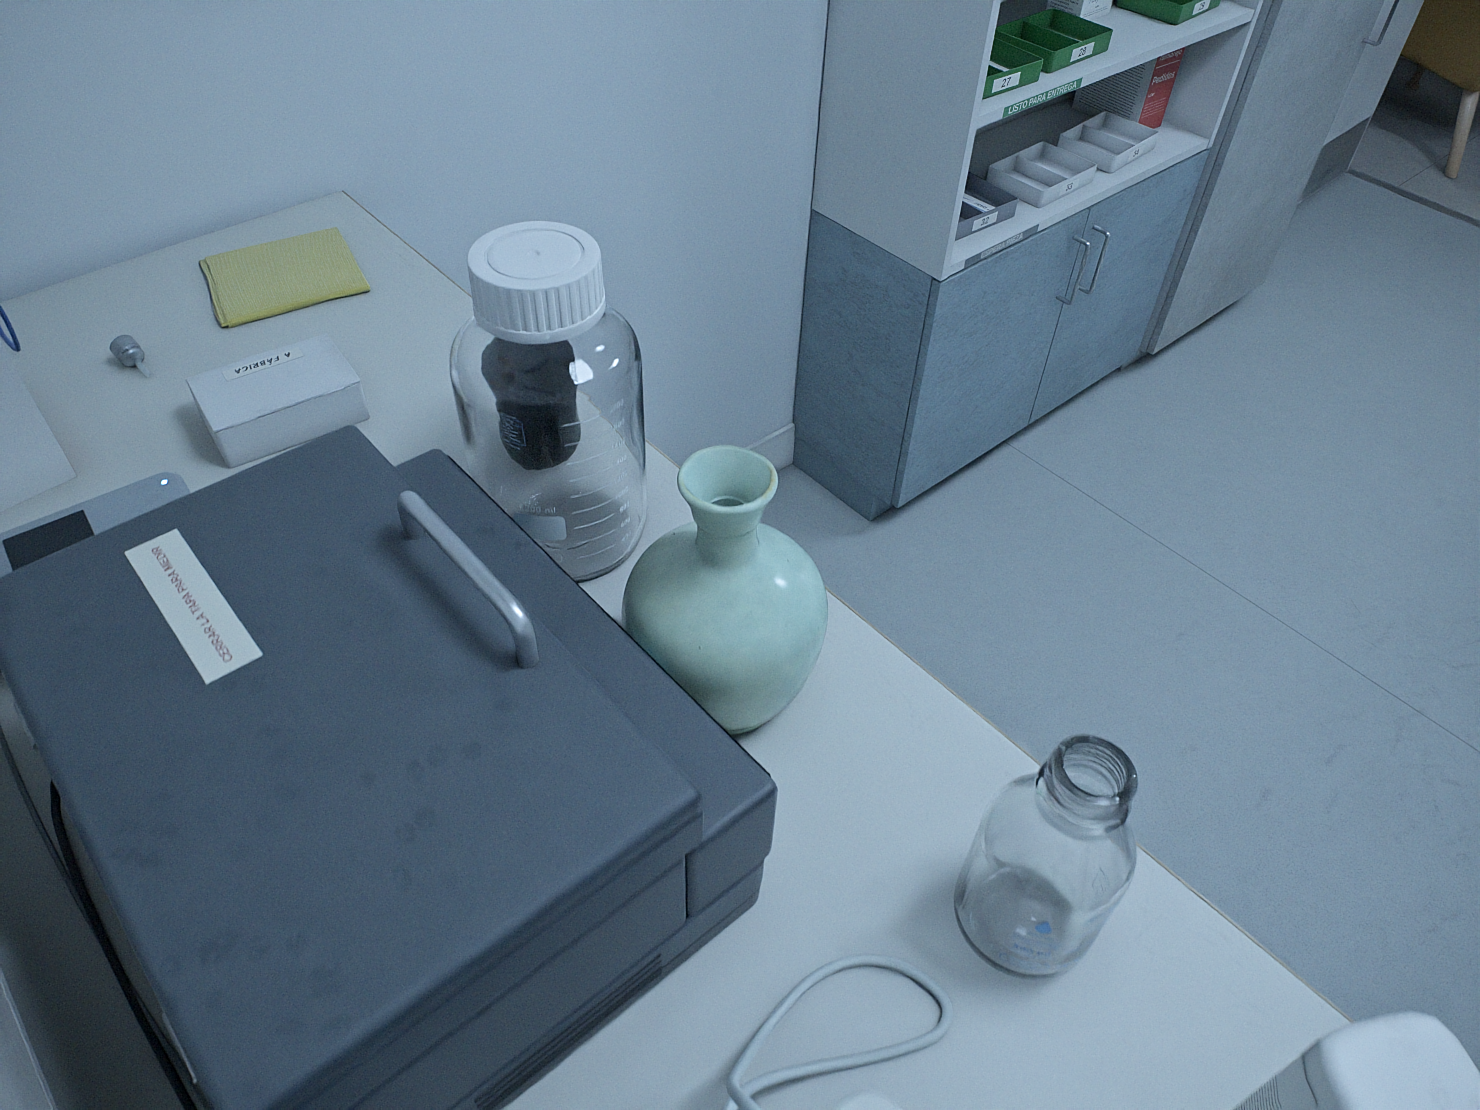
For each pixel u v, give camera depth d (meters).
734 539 0.643
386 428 0.960
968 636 1.987
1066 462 2.347
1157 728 1.855
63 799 0.489
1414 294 2.903
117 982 0.607
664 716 0.588
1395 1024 0.424
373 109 1.250
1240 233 2.439
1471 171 3.469
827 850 0.683
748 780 0.562
